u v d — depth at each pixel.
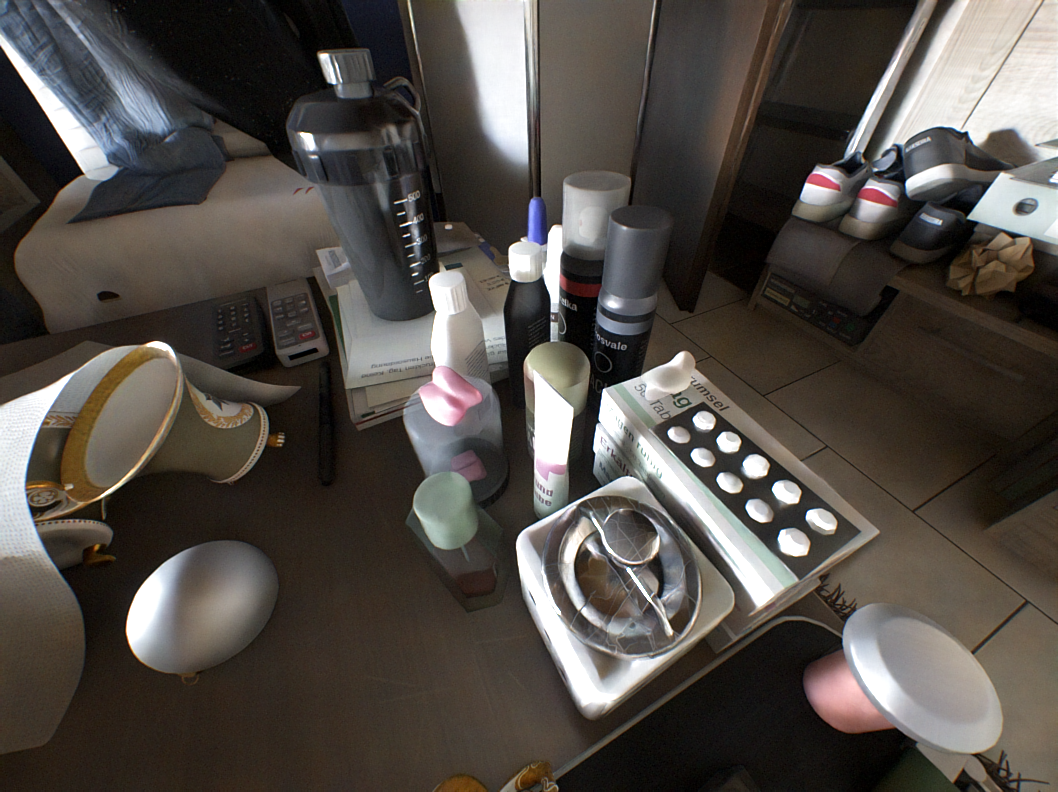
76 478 0.222
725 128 0.897
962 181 0.751
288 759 0.179
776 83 1.200
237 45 0.679
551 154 0.876
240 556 0.199
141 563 0.246
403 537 0.254
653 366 1.039
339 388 0.357
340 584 0.234
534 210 0.317
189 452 0.234
